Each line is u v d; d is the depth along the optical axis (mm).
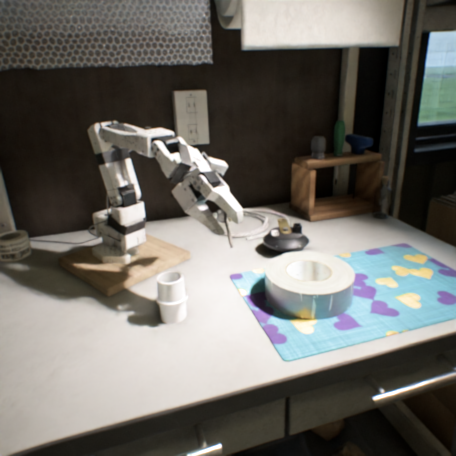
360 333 539
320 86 1017
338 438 1085
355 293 634
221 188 556
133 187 713
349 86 993
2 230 859
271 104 994
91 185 927
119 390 461
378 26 739
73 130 876
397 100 1032
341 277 596
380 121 1122
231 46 918
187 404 439
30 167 875
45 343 547
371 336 532
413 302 604
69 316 607
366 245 807
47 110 848
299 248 751
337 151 957
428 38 1065
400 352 516
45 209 915
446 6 999
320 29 707
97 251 754
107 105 880
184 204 573
